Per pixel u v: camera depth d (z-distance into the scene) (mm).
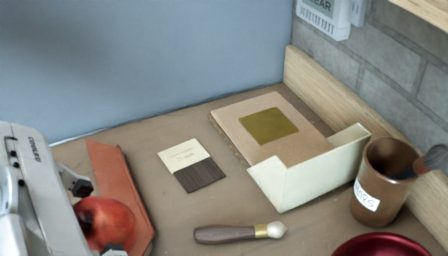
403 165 473
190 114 699
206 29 636
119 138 649
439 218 443
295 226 496
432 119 445
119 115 669
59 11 504
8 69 518
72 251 238
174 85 681
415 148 481
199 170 581
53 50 537
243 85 750
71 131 643
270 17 674
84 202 323
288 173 456
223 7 622
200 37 641
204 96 726
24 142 301
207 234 462
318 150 580
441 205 435
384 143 474
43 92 572
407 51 455
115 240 308
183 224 504
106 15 543
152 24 587
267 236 476
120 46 587
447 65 395
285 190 478
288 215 512
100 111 645
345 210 513
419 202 478
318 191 523
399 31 457
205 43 653
